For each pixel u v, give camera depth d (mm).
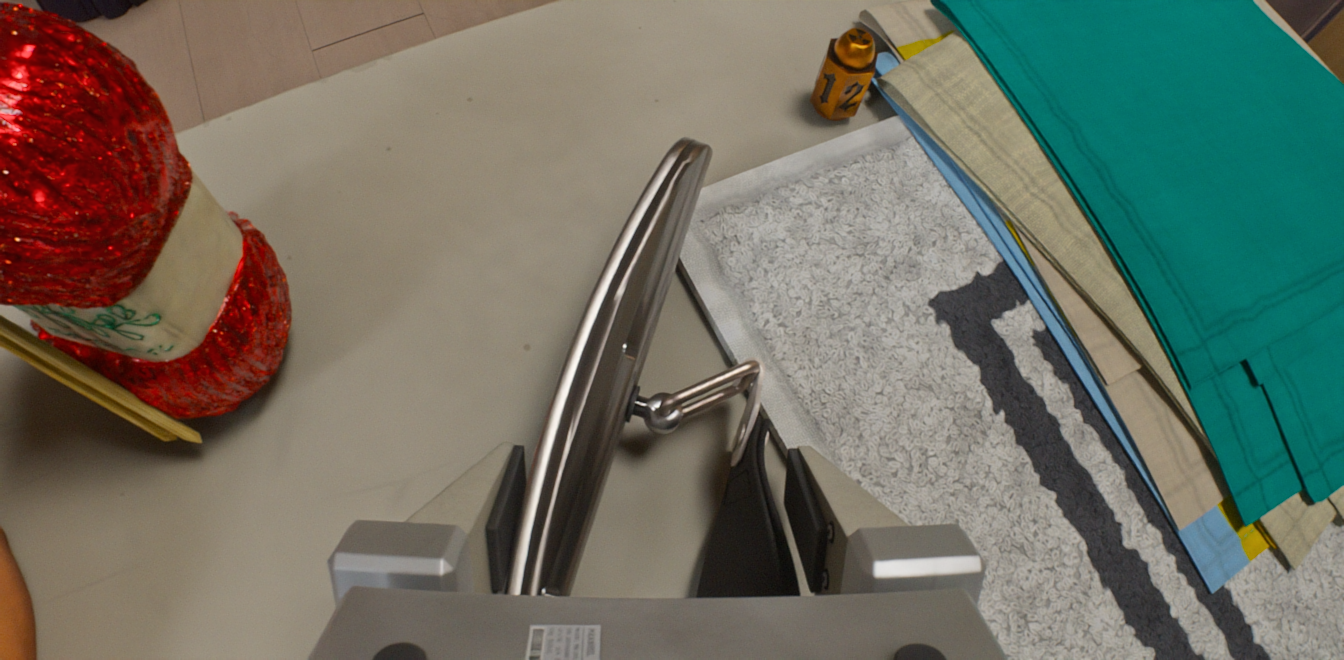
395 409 170
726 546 155
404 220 191
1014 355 190
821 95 213
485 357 179
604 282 156
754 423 154
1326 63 1148
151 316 120
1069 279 195
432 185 196
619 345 154
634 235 161
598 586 160
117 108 100
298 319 176
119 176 100
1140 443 180
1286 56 238
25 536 146
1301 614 168
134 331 121
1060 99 211
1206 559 171
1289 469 178
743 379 167
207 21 1116
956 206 208
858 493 134
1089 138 205
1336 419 184
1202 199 200
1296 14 865
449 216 193
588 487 145
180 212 121
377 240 188
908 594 95
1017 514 172
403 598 91
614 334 153
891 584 103
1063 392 187
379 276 184
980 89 214
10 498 149
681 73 222
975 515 171
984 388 185
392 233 189
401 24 1150
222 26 1114
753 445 151
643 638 87
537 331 183
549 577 136
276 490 159
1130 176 201
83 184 95
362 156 198
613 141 209
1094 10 231
